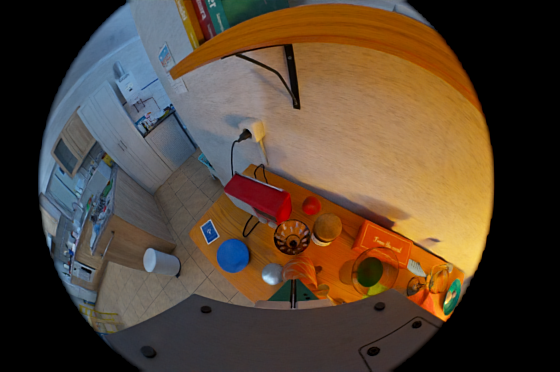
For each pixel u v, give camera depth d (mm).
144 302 854
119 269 1149
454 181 93
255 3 59
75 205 790
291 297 84
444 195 128
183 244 1342
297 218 446
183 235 1413
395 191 249
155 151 1740
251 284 345
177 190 1886
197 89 458
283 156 475
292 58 191
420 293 141
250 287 339
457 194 91
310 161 404
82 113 454
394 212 289
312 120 290
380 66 110
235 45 65
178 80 468
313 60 176
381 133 195
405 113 132
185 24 69
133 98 1248
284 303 66
